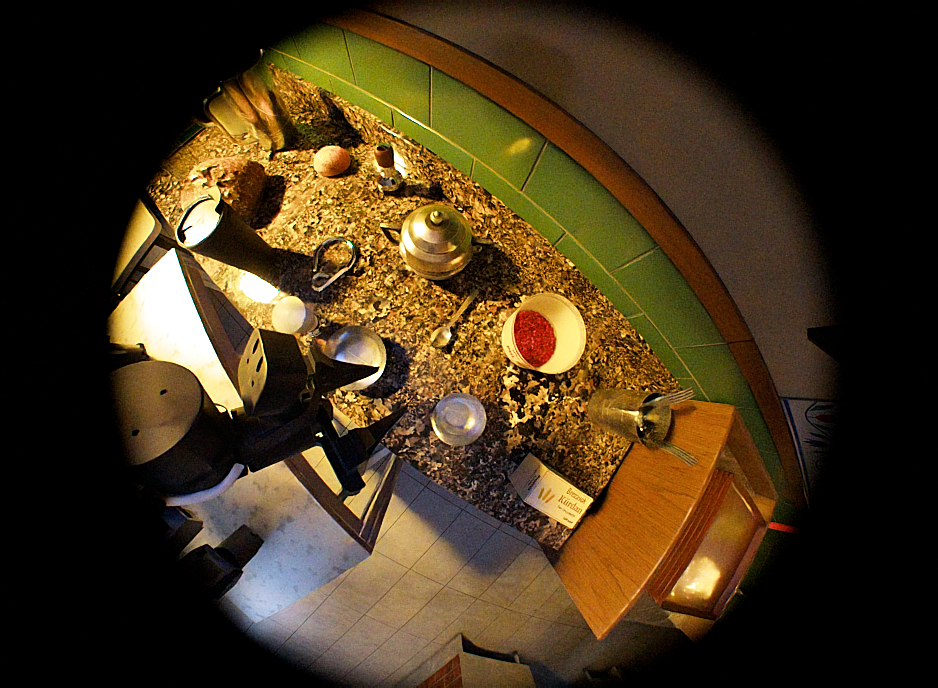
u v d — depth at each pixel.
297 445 0.144
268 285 0.303
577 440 0.389
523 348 0.376
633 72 0.105
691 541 0.254
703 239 0.175
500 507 0.350
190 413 0.068
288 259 0.313
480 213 0.359
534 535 0.358
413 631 1.025
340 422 1.099
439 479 0.335
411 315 0.349
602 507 0.388
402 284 0.350
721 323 0.220
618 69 0.109
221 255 0.210
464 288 0.370
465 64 0.162
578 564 0.330
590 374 0.405
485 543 1.191
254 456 0.117
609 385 0.413
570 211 0.270
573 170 0.217
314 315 0.292
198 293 0.291
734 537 0.291
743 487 0.278
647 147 0.148
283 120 0.273
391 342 0.339
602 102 0.139
